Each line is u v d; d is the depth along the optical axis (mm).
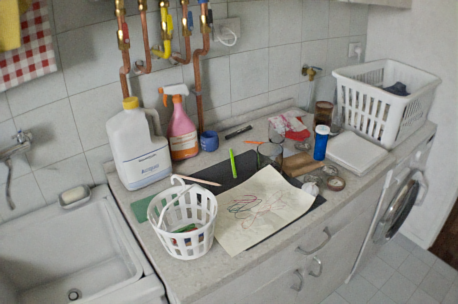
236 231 749
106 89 883
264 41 1161
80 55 786
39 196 876
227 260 675
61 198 915
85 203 913
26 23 569
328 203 823
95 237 965
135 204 839
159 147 892
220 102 1169
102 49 819
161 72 970
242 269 663
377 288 1443
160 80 981
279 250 726
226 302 750
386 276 1502
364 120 1149
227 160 1026
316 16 1265
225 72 1121
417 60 1343
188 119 992
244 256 683
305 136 1129
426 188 1401
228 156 1052
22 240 791
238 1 1013
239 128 1225
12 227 791
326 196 849
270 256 713
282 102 1345
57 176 894
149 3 837
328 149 1023
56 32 708
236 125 1243
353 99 1155
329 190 871
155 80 971
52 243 867
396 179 1142
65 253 911
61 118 830
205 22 845
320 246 837
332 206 811
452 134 1286
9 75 596
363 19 1481
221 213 807
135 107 826
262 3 1072
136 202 846
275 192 872
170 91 917
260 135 1170
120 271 989
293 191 867
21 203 839
